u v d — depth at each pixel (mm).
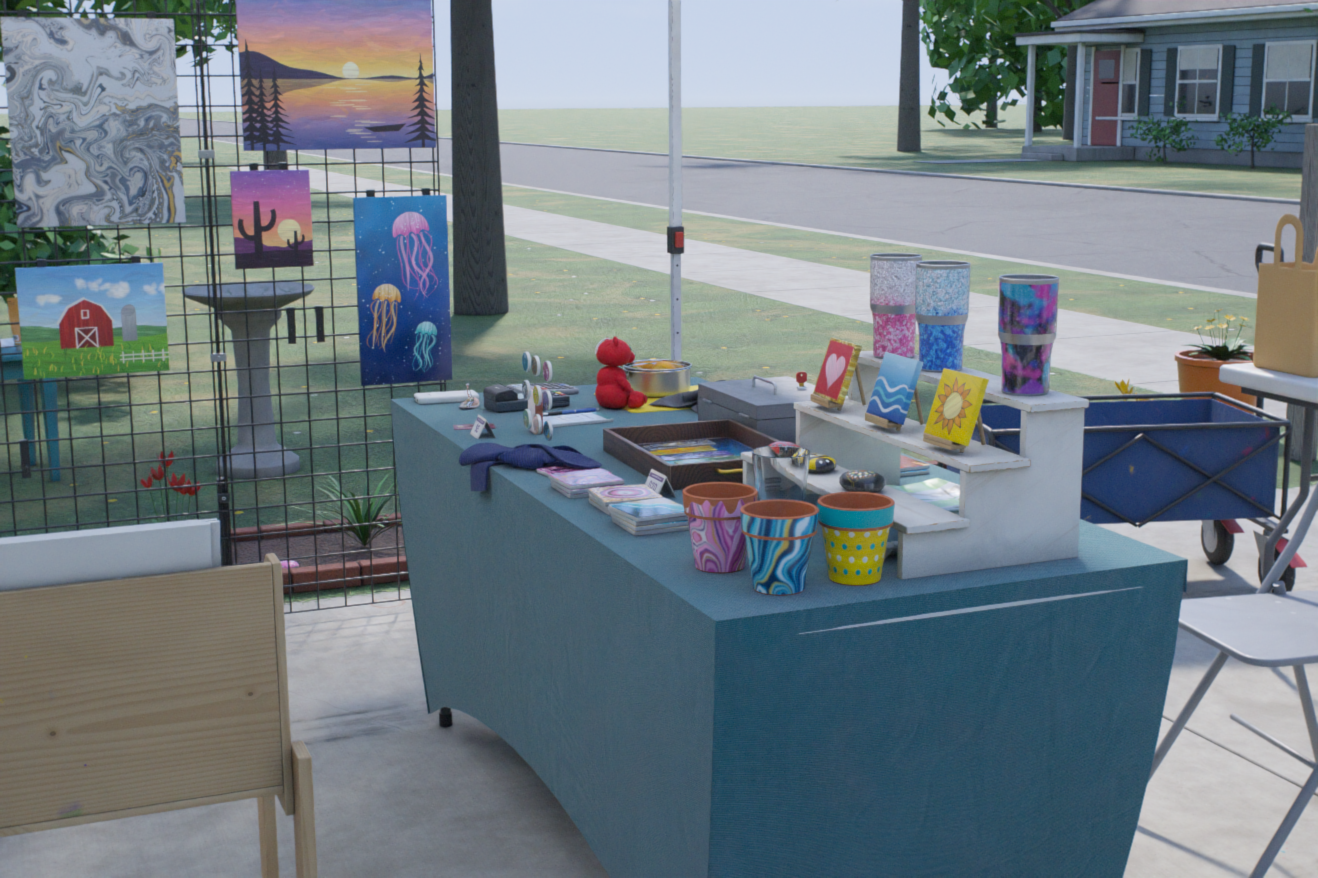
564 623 2860
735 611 2279
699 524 2446
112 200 4298
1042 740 2529
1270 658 2955
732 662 2265
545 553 2912
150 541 2026
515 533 3070
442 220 4630
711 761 2305
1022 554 2495
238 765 2115
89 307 4325
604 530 2710
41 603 1990
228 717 2099
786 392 3433
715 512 2426
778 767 2350
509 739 3332
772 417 3308
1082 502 4746
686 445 3309
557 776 3046
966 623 2397
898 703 2396
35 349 4294
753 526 2328
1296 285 4134
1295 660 2960
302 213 4484
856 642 2334
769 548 2328
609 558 2605
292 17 4384
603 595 2650
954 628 2392
